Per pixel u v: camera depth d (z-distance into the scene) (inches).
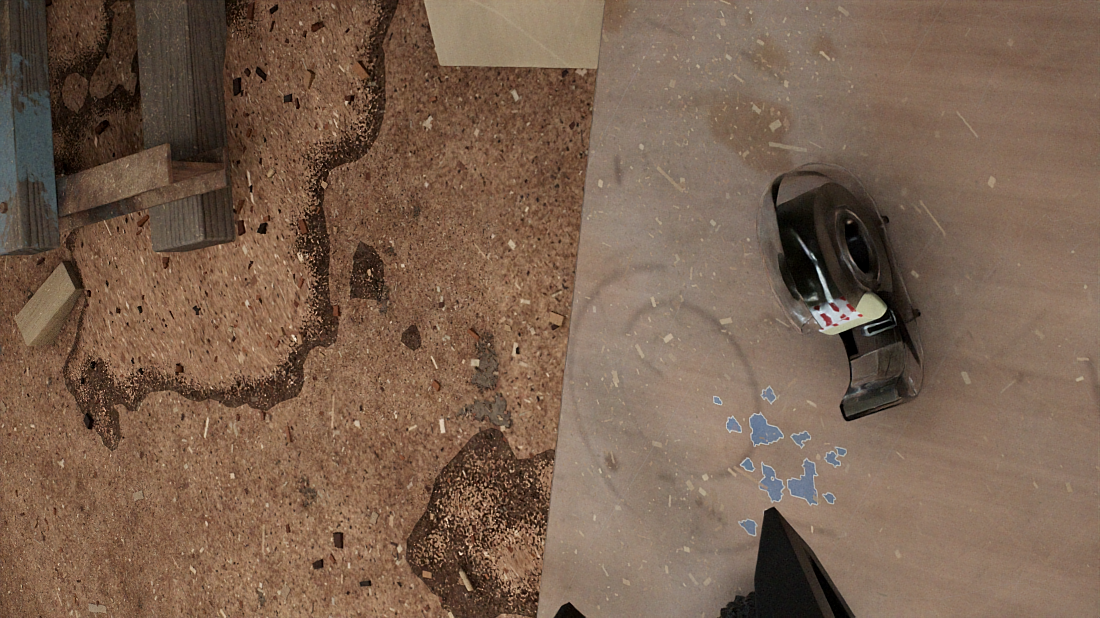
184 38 75.11
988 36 18.92
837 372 20.79
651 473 23.17
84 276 87.97
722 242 22.04
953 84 19.32
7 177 75.39
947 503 19.67
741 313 21.87
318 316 73.22
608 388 23.69
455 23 32.29
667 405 22.89
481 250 65.26
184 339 80.80
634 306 23.25
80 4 87.25
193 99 74.96
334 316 72.37
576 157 61.26
